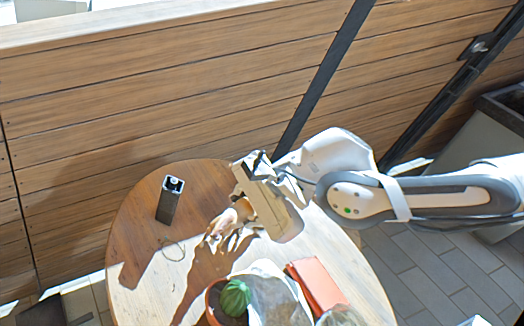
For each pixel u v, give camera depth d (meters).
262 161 0.775
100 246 1.557
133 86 0.980
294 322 0.713
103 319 1.617
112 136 1.089
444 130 2.079
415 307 1.665
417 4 1.237
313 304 0.780
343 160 0.708
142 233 0.920
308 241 0.905
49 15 2.514
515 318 1.593
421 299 1.692
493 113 1.727
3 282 1.463
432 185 0.566
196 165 1.089
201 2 0.923
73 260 1.551
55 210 1.248
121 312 0.779
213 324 0.729
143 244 0.897
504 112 1.688
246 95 1.190
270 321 0.743
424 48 1.469
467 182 0.546
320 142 0.739
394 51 1.389
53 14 2.506
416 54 1.461
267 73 1.150
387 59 1.412
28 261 1.420
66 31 0.808
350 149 0.701
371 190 0.605
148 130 1.131
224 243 0.899
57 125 0.978
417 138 2.018
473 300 1.684
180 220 0.948
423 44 1.428
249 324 0.668
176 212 0.966
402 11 1.235
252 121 1.309
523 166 0.540
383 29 1.267
